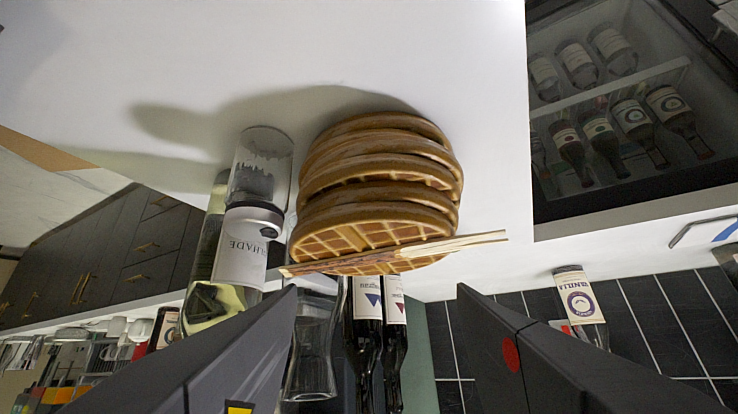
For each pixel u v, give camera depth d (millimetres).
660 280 910
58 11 183
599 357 63
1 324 2103
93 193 2001
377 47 213
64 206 2146
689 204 512
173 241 1272
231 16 190
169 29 195
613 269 853
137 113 259
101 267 1569
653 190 576
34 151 1445
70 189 1945
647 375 56
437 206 249
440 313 1208
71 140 287
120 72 223
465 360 1094
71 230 2152
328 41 207
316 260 310
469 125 289
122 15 186
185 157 317
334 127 275
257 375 87
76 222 2377
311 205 258
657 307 890
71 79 226
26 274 2302
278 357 103
